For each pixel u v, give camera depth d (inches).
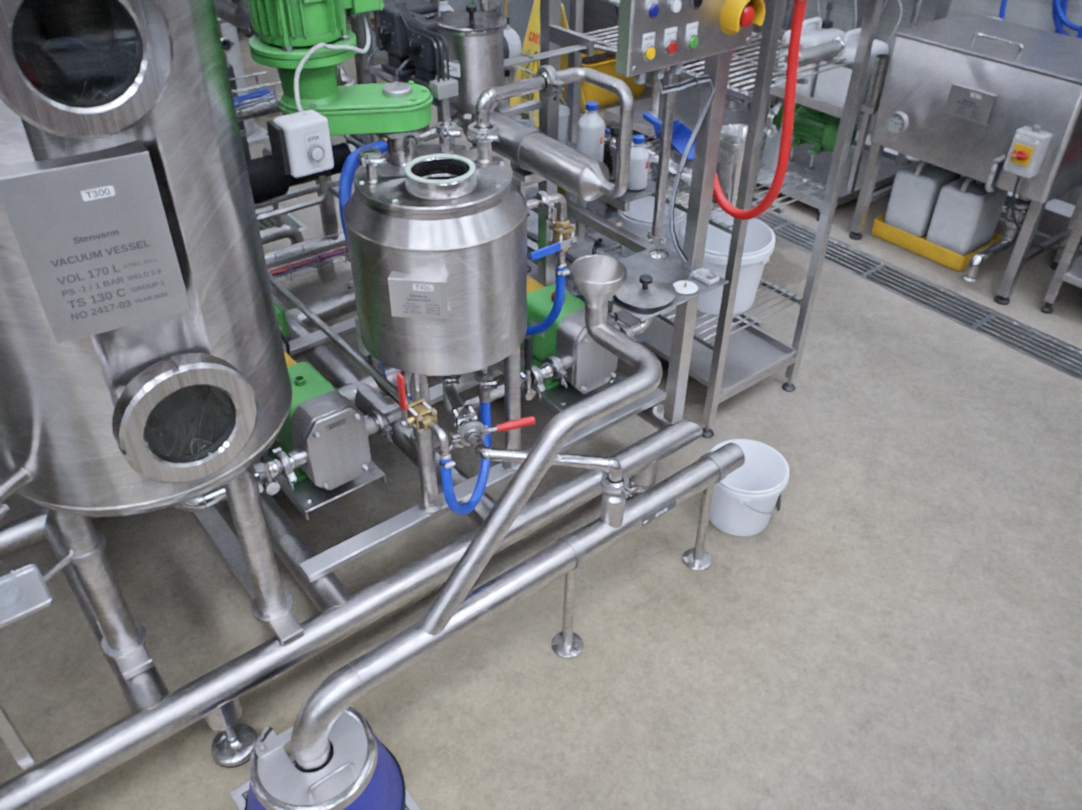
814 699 82.69
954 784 76.25
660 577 94.16
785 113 76.81
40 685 83.10
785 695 83.00
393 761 75.52
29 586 62.66
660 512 82.93
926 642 87.88
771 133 183.13
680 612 90.53
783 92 156.11
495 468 91.20
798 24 72.75
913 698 82.87
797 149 176.54
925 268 147.21
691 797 75.11
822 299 139.12
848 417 115.86
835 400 118.70
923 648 87.32
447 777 76.32
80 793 74.89
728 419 115.30
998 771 77.22
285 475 81.92
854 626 89.34
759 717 81.15
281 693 82.66
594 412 69.40
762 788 75.80
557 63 92.38
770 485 100.68
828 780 76.43
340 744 70.47
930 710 81.89
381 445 110.59
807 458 109.41
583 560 78.16
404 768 76.93
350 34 68.04
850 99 96.42
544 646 87.09
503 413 115.85
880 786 76.04
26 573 63.60
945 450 110.84
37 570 63.38
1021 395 119.96
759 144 89.46
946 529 100.10
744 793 75.44
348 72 223.53
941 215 146.26
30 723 79.99
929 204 147.81
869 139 177.60
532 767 77.11
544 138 83.95
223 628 88.43
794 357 116.54
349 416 81.56
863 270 147.50
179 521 99.97
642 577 94.14
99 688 82.90
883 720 81.03
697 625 89.26
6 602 61.53
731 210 86.03
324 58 65.01
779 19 82.14
